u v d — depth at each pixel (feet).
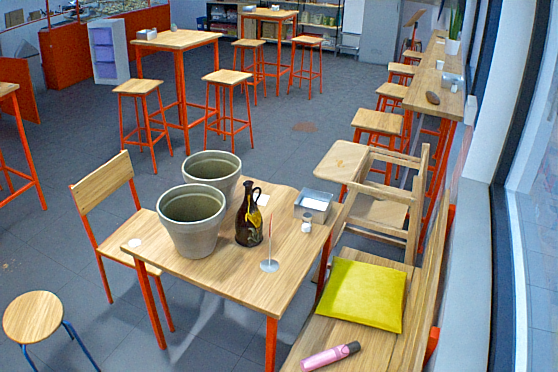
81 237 8.473
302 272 4.557
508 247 3.679
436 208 8.246
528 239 8.765
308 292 7.409
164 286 7.396
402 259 8.224
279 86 17.630
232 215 5.453
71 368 5.626
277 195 5.903
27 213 9.104
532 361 5.755
